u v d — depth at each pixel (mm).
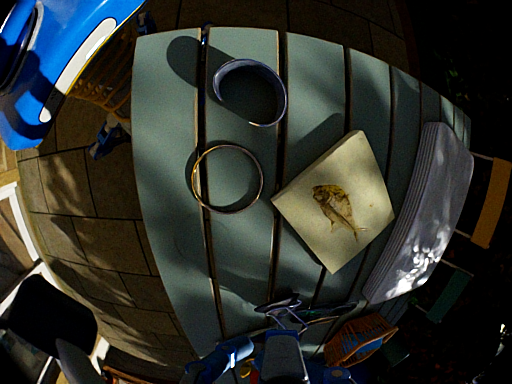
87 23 77
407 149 191
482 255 568
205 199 919
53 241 842
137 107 139
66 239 858
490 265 458
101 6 73
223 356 88
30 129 98
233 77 144
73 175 760
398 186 205
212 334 244
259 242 195
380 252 237
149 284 1042
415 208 189
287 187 172
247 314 233
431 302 946
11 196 594
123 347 1336
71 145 710
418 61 824
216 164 165
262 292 221
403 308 364
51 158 694
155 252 183
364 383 265
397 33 742
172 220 175
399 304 340
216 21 660
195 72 138
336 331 305
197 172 165
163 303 1110
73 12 58
